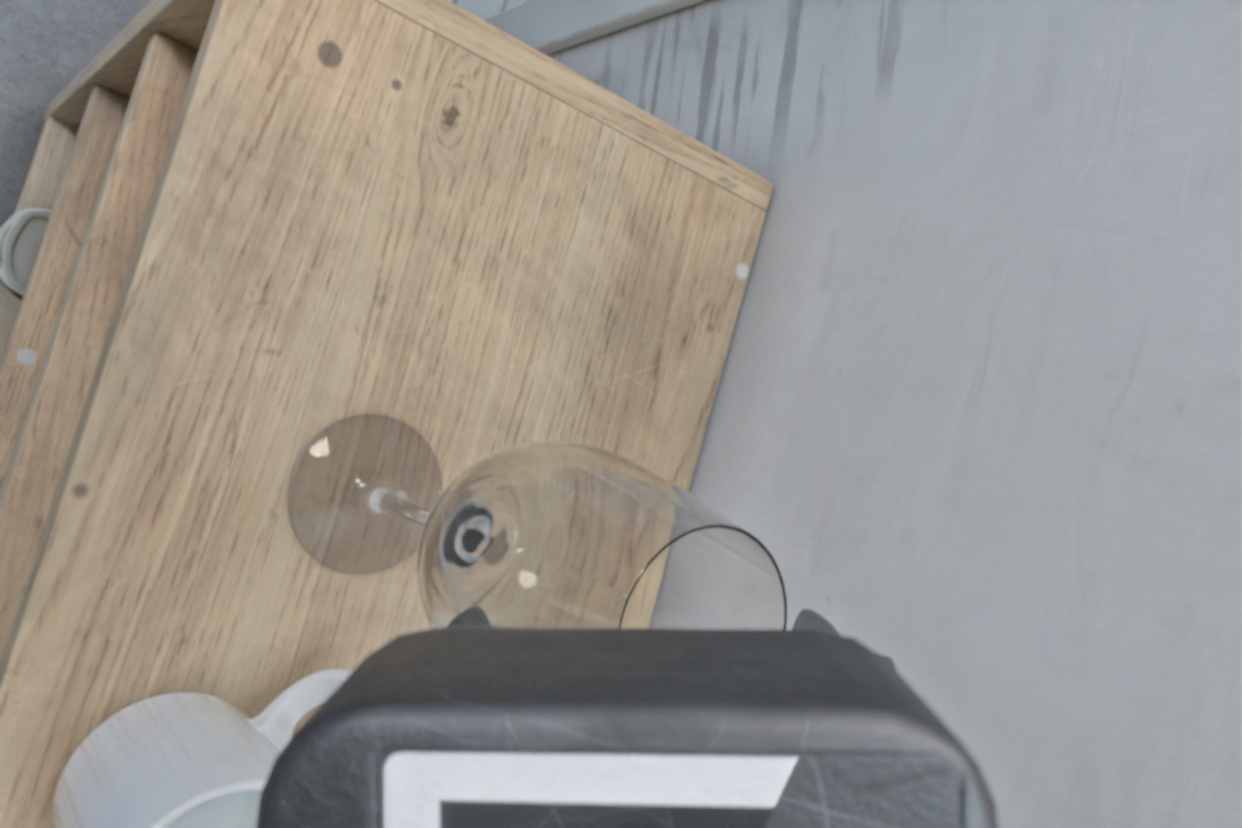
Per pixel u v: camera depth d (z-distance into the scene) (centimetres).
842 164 54.0
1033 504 40.6
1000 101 47.1
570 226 50.4
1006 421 42.5
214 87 40.7
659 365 54.2
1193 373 37.2
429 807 7.5
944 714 41.2
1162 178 40.1
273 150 42.2
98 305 55.4
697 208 54.6
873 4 55.4
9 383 69.1
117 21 90.8
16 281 82.5
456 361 47.7
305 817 7.5
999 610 40.5
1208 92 39.6
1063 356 41.3
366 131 44.3
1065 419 40.5
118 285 55.9
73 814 37.2
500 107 47.7
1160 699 35.1
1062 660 38.1
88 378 55.5
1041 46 46.2
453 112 46.4
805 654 8.8
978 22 49.4
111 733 39.4
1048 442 40.8
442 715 7.5
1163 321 38.5
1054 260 42.8
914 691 8.5
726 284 56.2
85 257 54.9
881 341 48.8
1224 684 33.7
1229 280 37.1
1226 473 35.4
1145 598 36.4
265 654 44.0
